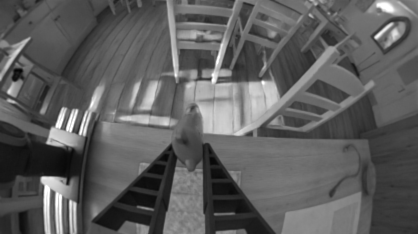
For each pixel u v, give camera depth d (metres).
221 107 1.107
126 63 1.168
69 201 0.152
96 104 0.978
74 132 0.199
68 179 0.150
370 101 1.753
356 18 1.644
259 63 1.370
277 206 0.206
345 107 0.370
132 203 0.063
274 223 0.192
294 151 0.252
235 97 1.158
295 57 1.564
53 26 0.670
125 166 0.204
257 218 0.052
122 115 0.978
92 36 1.308
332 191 0.215
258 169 0.231
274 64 1.408
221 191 0.079
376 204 0.648
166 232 0.169
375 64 1.469
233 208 0.069
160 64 1.199
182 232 0.172
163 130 0.237
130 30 1.376
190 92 1.123
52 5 0.523
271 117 0.508
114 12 1.496
